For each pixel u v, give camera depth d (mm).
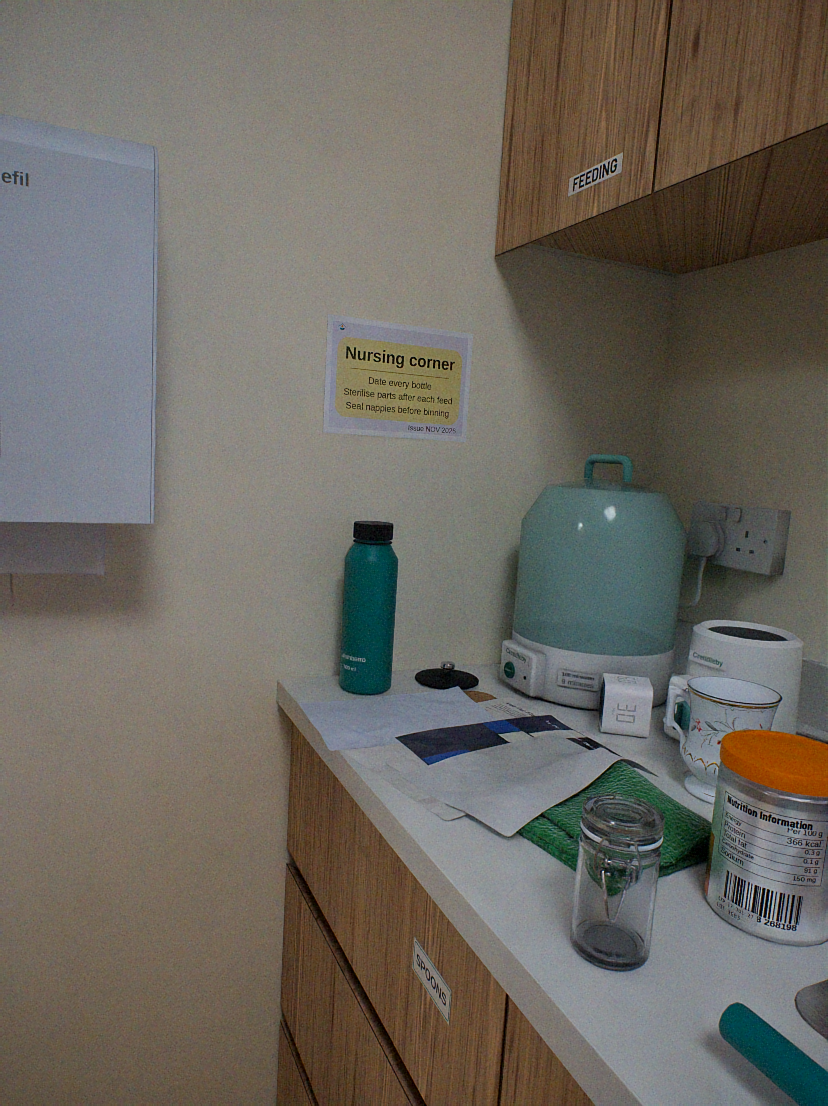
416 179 977
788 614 987
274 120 894
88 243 710
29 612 864
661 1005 439
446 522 1071
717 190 796
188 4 838
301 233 926
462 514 1079
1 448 705
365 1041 770
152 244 732
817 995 454
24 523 784
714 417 1098
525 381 1089
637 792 650
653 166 757
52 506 731
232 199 888
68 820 917
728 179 764
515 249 994
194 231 876
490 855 592
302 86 901
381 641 951
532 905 529
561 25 895
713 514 1066
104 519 752
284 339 937
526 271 1063
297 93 900
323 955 893
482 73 992
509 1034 521
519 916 516
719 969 474
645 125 767
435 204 992
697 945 496
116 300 727
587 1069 409
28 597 861
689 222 906
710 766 698
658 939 500
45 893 919
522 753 783
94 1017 967
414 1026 662
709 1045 411
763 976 470
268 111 889
